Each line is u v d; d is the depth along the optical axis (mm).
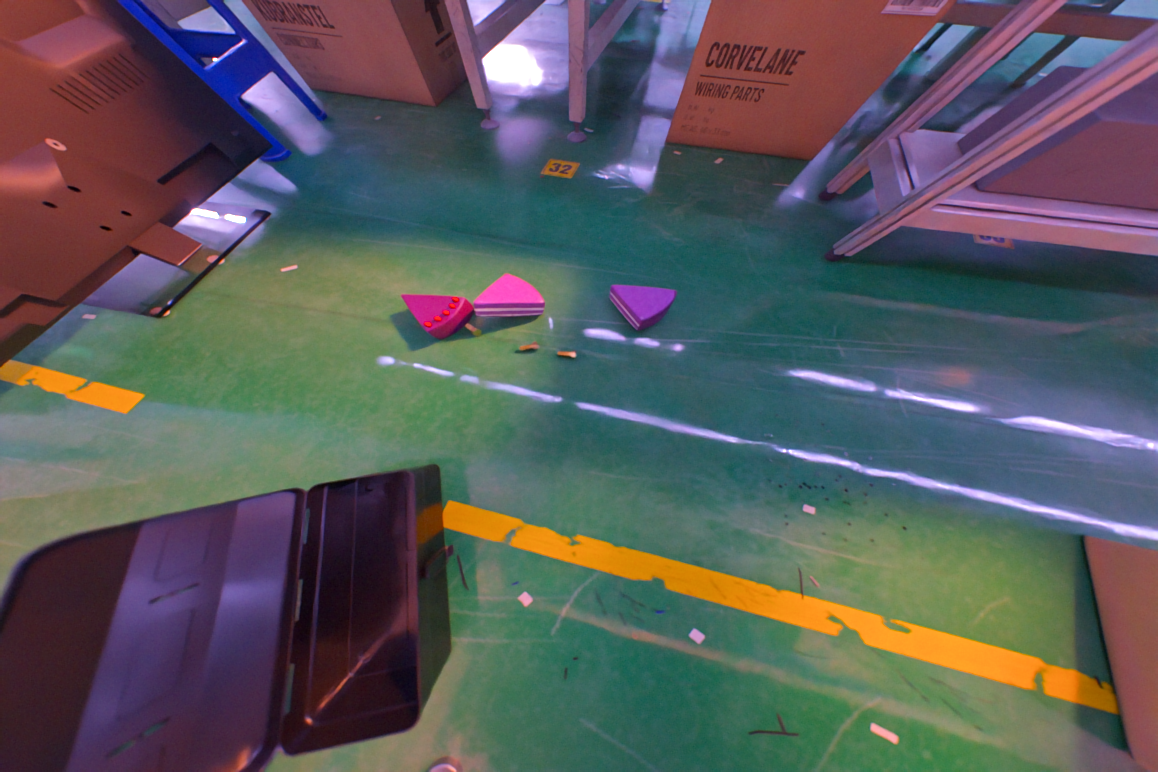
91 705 189
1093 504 381
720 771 282
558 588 341
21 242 376
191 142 486
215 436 410
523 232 575
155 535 233
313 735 248
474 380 446
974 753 288
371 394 436
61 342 469
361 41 645
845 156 681
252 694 246
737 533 365
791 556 355
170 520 242
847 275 535
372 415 423
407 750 287
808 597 338
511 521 368
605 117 742
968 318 498
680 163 667
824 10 451
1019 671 313
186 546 245
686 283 526
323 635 290
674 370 455
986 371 458
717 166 663
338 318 491
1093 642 324
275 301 504
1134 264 551
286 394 435
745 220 592
